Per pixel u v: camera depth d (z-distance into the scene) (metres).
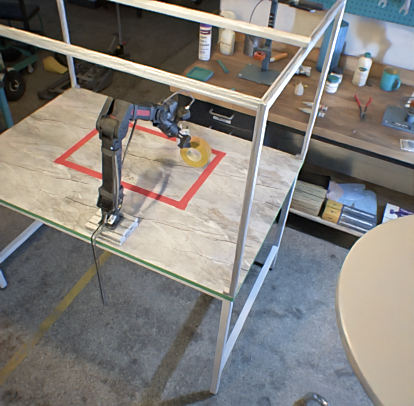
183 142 1.684
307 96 2.222
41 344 2.100
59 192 1.724
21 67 3.823
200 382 2.012
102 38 4.707
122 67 1.028
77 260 2.485
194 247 1.557
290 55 2.571
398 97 2.273
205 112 2.286
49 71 4.095
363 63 2.254
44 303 2.267
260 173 1.890
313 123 1.851
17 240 2.289
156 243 1.560
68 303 2.274
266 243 2.670
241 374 2.052
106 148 1.380
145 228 1.610
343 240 2.728
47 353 2.069
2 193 1.700
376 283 1.120
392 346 0.990
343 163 2.886
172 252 1.534
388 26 2.266
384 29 2.283
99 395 1.941
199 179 1.834
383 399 0.900
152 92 3.927
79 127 2.060
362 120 2.083
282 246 2.660
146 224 1.625
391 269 1.157
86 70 4.053
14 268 2.417
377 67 2.396
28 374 1.990
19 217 2.702
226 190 1.794
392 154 1.933
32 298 2.284
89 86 3.728
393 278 1.135
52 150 1.918
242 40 2.647
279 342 2.185
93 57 1.042
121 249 1.530
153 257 1.512
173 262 1.502
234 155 1.974
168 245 1.557
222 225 1.646
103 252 2.540
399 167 2.726
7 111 3.011
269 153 2.001
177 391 1.975
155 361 2.073
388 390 0.914
